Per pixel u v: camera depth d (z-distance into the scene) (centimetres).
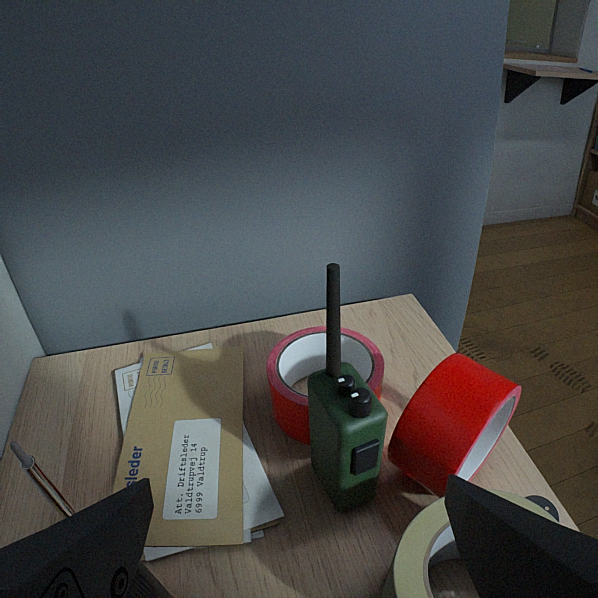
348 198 51.2
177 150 43.6
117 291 51.1
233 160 45.6
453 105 47.1
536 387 140.4
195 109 41.6
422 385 30.2
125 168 43.3
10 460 36.6
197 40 37.8
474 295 186.9
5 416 40.0
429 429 28.7
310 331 43.0
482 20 41.7
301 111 44.2
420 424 29.2
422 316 52.7
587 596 5.8
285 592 27.4
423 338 49.4
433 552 25.4
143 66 37.9
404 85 44.7
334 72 42.5
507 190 233.3
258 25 38.2
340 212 52.0
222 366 45.9
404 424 29.9
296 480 35.4
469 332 167.0
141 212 46.4
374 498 33.5
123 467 35.5
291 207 50.3
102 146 41.3
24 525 31.1
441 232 56.9
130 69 37.8
